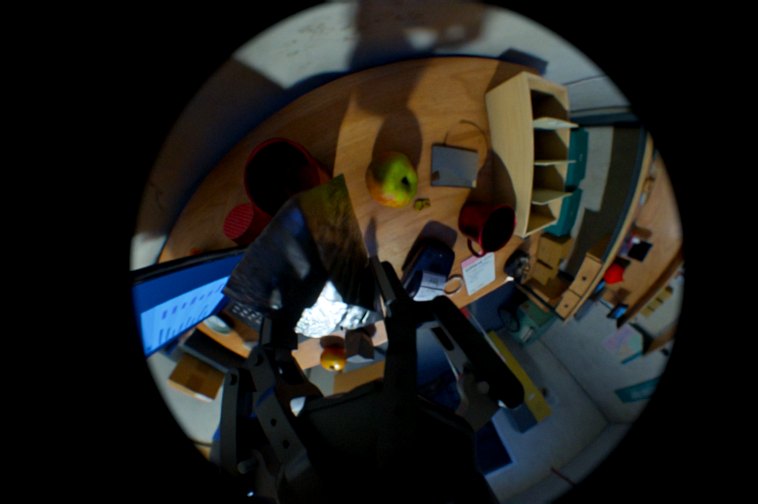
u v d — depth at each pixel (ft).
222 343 0.885
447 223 0.873
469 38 0.245
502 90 0.382
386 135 0.536
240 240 0.408
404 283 0.893
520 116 0.402
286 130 0.399
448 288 1.220
